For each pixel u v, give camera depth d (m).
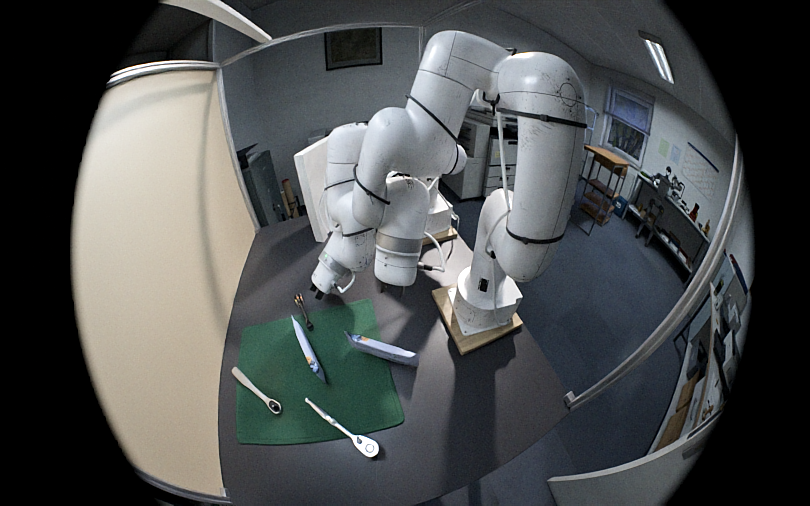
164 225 0.240
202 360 0.297
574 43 1.822
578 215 2.566
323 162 0.647
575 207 2.742
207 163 0.422
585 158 3.360
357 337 0.410
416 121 0.236
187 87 0.236
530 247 0.224
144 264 0.168
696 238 1.180
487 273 0.390
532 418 0.316
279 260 0.659
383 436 0.315
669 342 0.920
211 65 0.303
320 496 0.210
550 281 1.690
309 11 1.226
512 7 1.477
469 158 2.286
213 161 0.457
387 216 0.308
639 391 0.774
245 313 0.494
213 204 0.466
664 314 1.168
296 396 0.352
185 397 0.192
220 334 0.406
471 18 1.732
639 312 1.288
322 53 1.618
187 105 0.264
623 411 0.733
